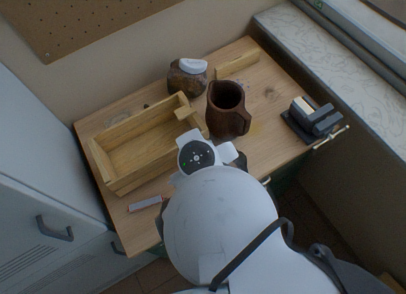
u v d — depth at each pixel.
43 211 0.532
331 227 1.517
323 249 0.174
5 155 0.451
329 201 1.400
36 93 0.785
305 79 1.071
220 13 0.929
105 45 0.791
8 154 0.462
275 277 0.161
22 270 0.693
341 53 0.898
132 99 0.969
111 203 0.796
